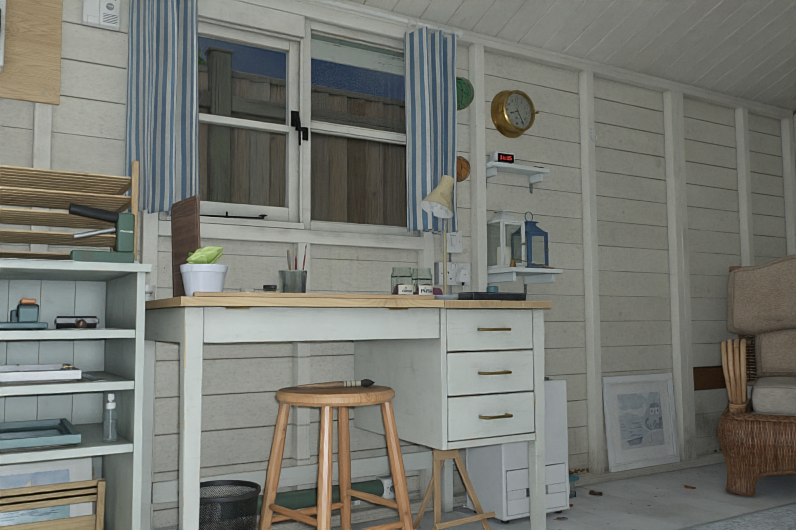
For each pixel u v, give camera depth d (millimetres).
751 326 3275
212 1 2319
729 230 3676
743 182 3711
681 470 3278
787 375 3172
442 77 2635
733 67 3453
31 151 2059
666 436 3289
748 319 3266
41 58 2034
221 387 2291
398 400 2214
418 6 2667
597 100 3251
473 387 2072
